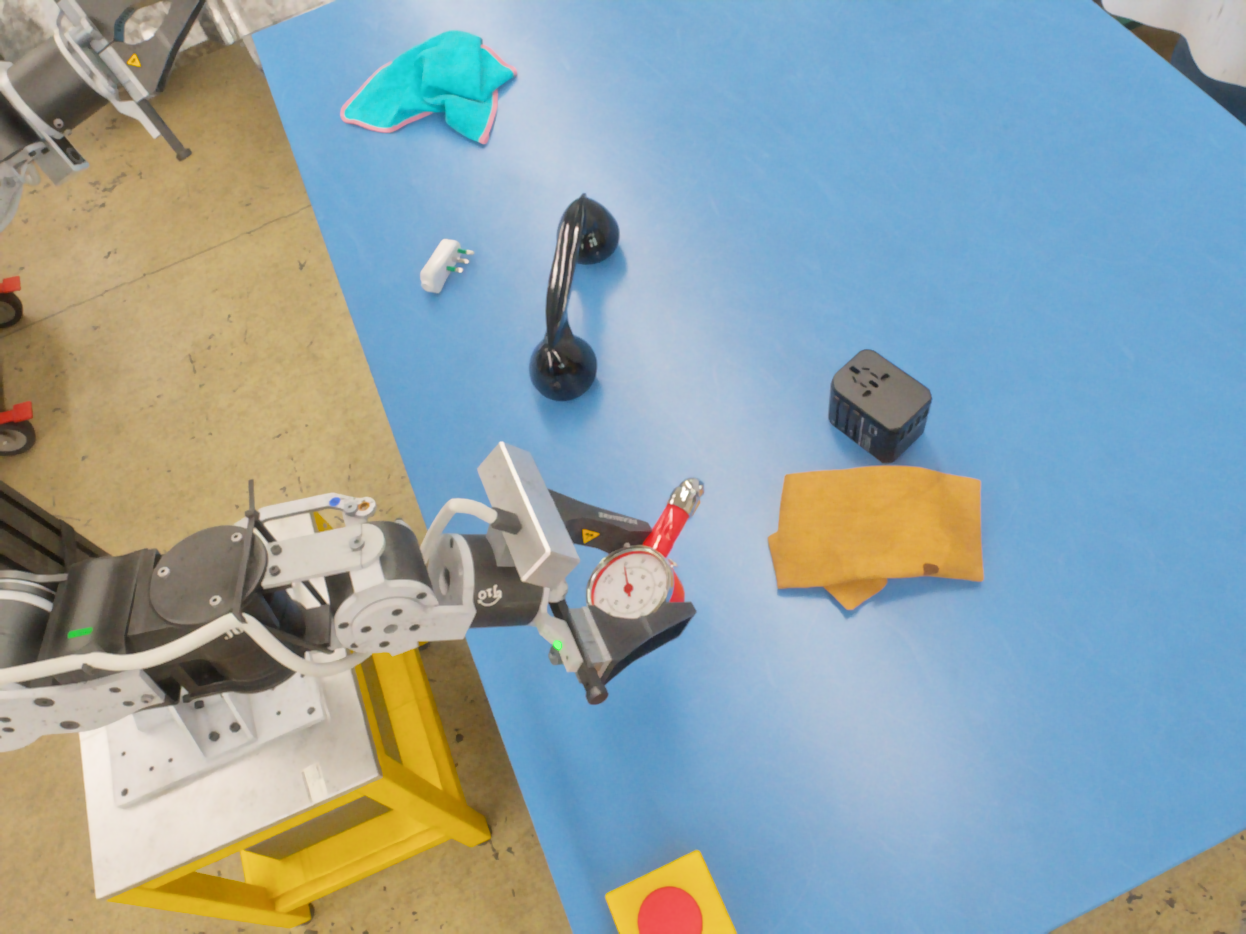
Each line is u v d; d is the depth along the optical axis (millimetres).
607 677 560
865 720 692
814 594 745
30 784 1544
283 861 1276
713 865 659
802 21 1081
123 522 1774
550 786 702
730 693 717
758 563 765
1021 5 1041
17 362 2022
